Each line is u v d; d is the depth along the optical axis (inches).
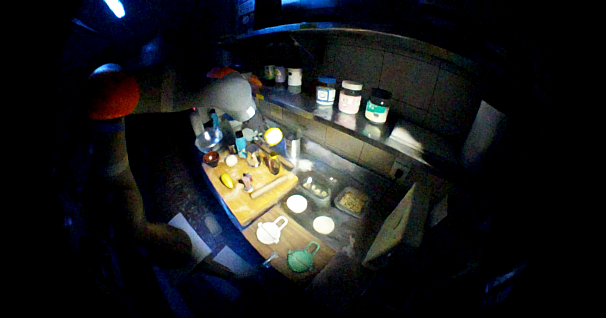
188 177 70.27
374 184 32.13
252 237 22.06
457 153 14.87
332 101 25.45
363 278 16.25
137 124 93.90
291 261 18.77
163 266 11.75
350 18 21.83
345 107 22.56
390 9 16.59
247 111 18.94
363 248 21.19
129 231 6.94
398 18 16.60
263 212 27.50
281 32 21.06
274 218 25.92
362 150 32.26
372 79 24.74
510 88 4.53
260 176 34.34
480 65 6.07
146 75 7.72
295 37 21.70
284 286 33.89
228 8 43.68
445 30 8.19
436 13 9.17
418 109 21.01
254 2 22.25
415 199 15.46
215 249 41.56
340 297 13.78
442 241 9.84
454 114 16.54
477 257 5.26
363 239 22.76
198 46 84.77
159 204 50.36
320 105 25.47
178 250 14.83
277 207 28.09
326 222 25.72
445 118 17.95
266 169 36.42
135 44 62.35
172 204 53.17
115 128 7.13
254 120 21.05
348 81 22.42
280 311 25.31
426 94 19.09
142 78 7.36
